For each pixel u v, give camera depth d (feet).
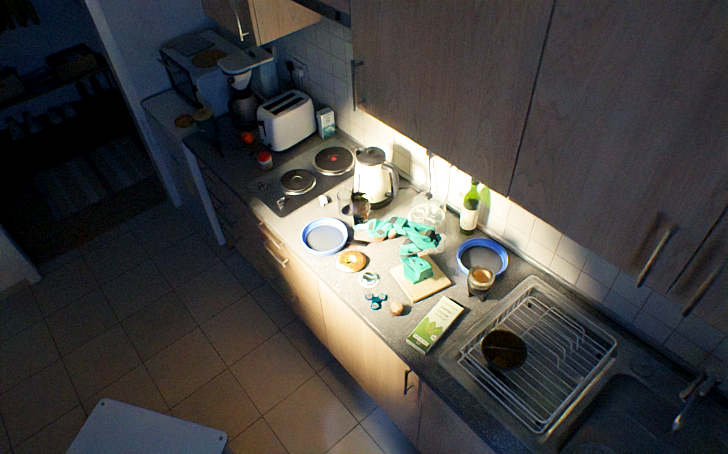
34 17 12.018
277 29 6.354
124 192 11.696
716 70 2.422
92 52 13.720
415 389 5.633
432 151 4.527
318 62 7.352
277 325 8.832
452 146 4.271
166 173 10.551
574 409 4.561
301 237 6.157
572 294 5.449
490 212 5.961
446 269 5.802
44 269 10.138
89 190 11.809
